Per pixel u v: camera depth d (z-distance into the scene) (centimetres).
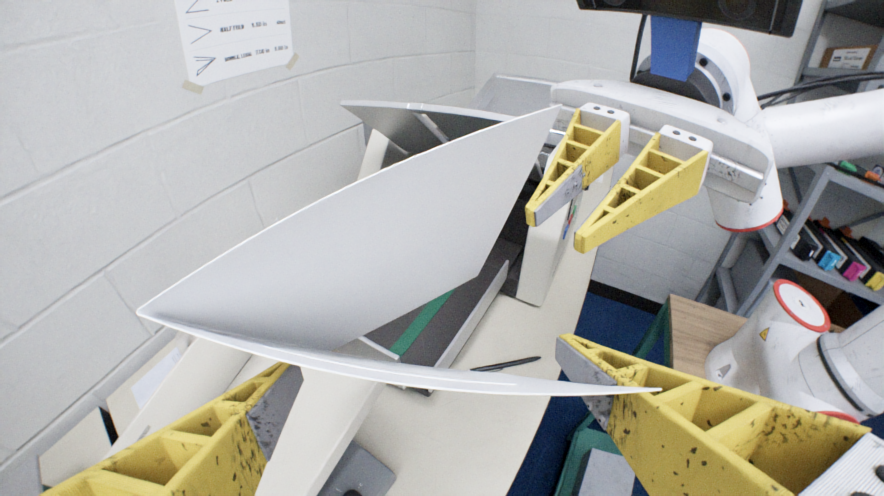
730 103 13.8
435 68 118.6
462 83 141.7
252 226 71.7
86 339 36.0
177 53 39.1
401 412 47.4
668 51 12.6
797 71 68.3
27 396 25.6
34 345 27.0
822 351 20.6
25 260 24.9
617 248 163.3
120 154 36.6
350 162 97.3
